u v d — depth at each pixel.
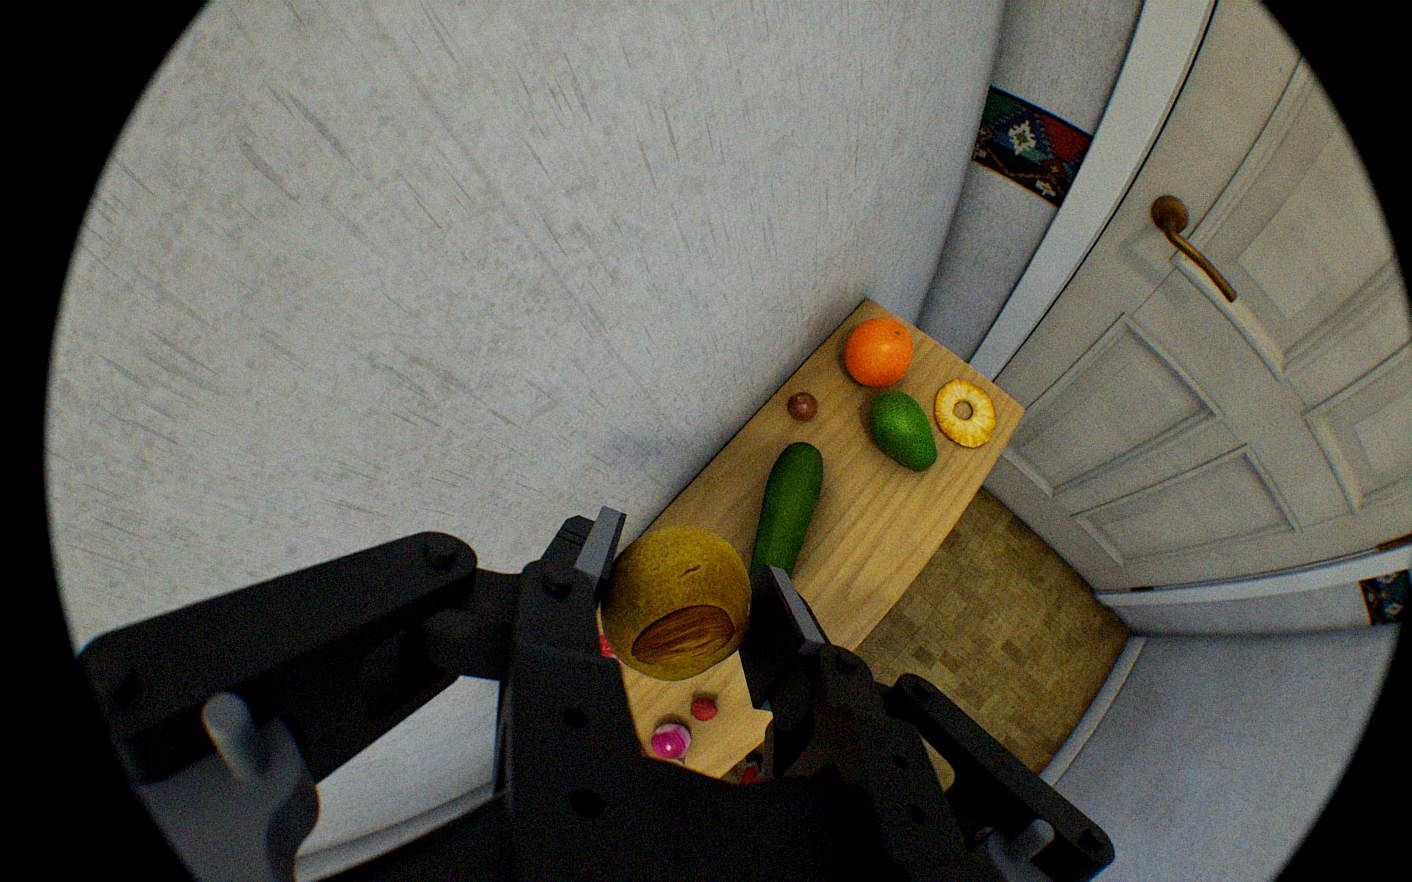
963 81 0.265
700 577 0.083
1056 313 0.510
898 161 0.295
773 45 0.133
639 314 0.211
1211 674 0.425
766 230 0.240
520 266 0.138
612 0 0.078
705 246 0.211
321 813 0.180
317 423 0.099
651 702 0.349
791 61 0.147
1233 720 0.275
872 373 0.373
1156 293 0.326
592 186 0.136
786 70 0.151
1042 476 0.853
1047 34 0.194
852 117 0.212
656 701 0.349
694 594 0.081
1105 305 0.417
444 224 0.101
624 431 0.273
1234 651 0.387
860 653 1.032
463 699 0.324
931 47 0.198
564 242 0.146
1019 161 0.368
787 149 0.198
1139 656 0.743
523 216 0.124
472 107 0.080
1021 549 1.034
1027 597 0.982
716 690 0.345
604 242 0.161
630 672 0.362
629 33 0.093
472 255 0.118
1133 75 0.152
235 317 0.054
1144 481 0.542
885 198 0.327
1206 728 0.340
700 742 0.328
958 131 0.337
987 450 0.376
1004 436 0.377
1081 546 0.864
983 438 0.378
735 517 0.400
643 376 0.250
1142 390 0.446
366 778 0.237
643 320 0.216
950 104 0.282
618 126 0.123
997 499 1.101
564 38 0.081
